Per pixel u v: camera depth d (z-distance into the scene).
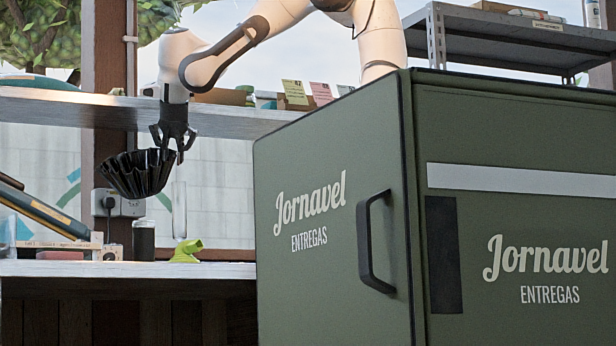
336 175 1.431
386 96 1.329
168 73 2.705
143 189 2.769
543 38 3.630
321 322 1.446
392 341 1.286
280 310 1.558
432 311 1.263
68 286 2.585
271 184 1.607
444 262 1.284
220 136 3.268
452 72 1.342
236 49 2.591
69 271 2.393
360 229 1.295
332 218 1.434
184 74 2.609
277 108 3.184
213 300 3.243
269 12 2.590
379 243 1.325
